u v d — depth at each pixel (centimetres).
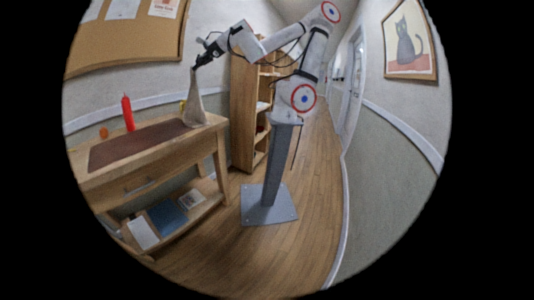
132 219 21.7
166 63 58.5
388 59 52.1
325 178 116.9
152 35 43.7
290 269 22.2
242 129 119.8
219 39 42.1
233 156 136.1
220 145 66.5
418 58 15.9
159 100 58.4
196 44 74.4
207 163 105.6
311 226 60.5
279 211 80.0
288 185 112.7
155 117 56.5
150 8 34.2
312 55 42.5
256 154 152.8
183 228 39.6
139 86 45.7
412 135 22.5
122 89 36.0
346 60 213.3
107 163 13.8
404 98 34.8
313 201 87.8
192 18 63.6
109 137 25.1
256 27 137.3
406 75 30.3
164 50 54.2
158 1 36.1
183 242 36.1
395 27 30.4
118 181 15.4
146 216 33.2
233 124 124.3
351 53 185.4
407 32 18.9
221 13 84.4
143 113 50.2
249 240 52.0
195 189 76.0
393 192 21.6
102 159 13.2
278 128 63.9
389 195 23.6
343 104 217.2
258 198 94.9
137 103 45.3
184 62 70.1
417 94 21.4
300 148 185.2
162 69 57.1
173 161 39.6
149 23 38.7
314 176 122.9
